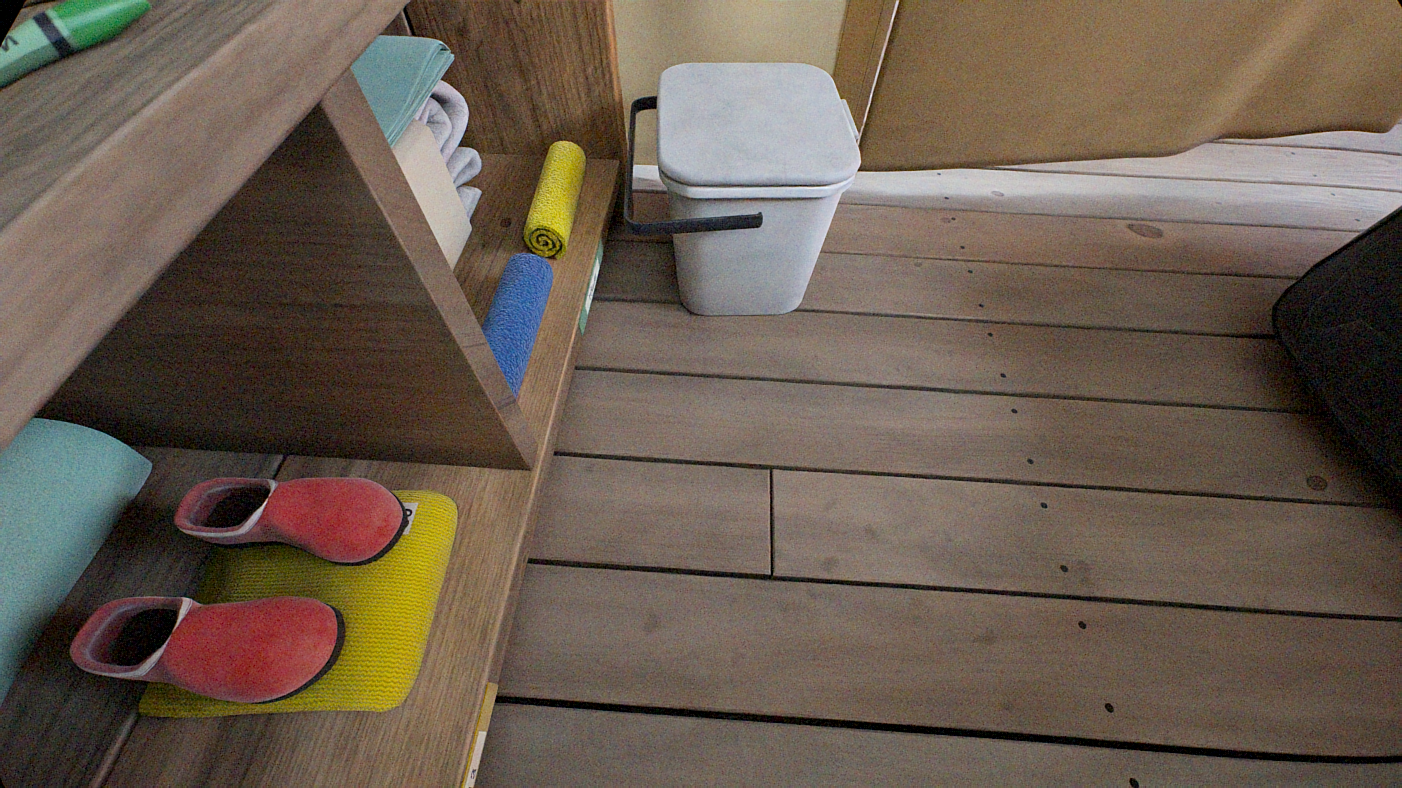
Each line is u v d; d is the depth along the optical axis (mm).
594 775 387
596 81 572
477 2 516
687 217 511
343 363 303
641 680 422
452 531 366
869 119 714
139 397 350
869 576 473
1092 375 605
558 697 415
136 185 117
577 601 455
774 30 631
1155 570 481
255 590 336
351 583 325
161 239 123
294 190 205
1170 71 683
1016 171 825
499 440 371
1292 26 646
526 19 526
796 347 617
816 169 470
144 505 390
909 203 774
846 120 517
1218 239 743
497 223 575
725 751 397
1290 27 646
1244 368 615
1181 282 693
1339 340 519
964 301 665
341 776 303
